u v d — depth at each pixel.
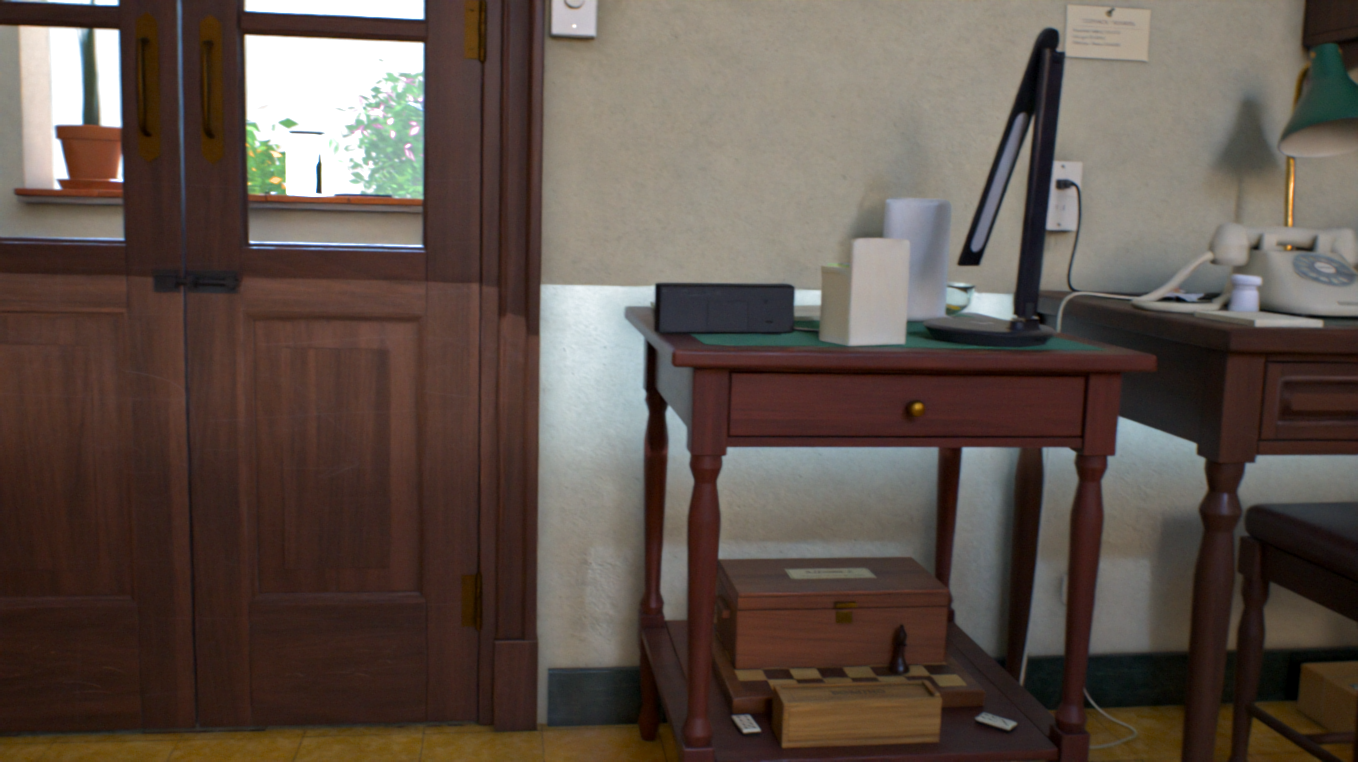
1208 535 1.525
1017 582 2.105
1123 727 2.140
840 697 1.588
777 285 1.584
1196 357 1.568
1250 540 1.878
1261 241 1.720
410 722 2.077
